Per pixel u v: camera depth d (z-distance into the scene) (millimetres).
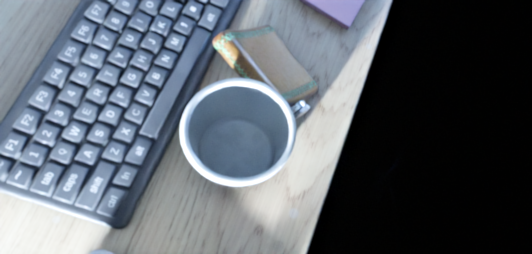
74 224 450
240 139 513
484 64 1826
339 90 576
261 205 515
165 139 482
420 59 1726
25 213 438
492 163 1746
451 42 1791
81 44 467
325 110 564
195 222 488
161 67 493
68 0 488
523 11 1954
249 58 471
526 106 1857
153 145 476
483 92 1797
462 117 1740
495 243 1681
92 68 467
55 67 449
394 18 1722
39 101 439
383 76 1657
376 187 1563
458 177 1682
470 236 1651
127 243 462
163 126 483
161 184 484
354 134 1573
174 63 499
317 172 545
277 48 530
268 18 562
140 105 473
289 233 519
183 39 501
